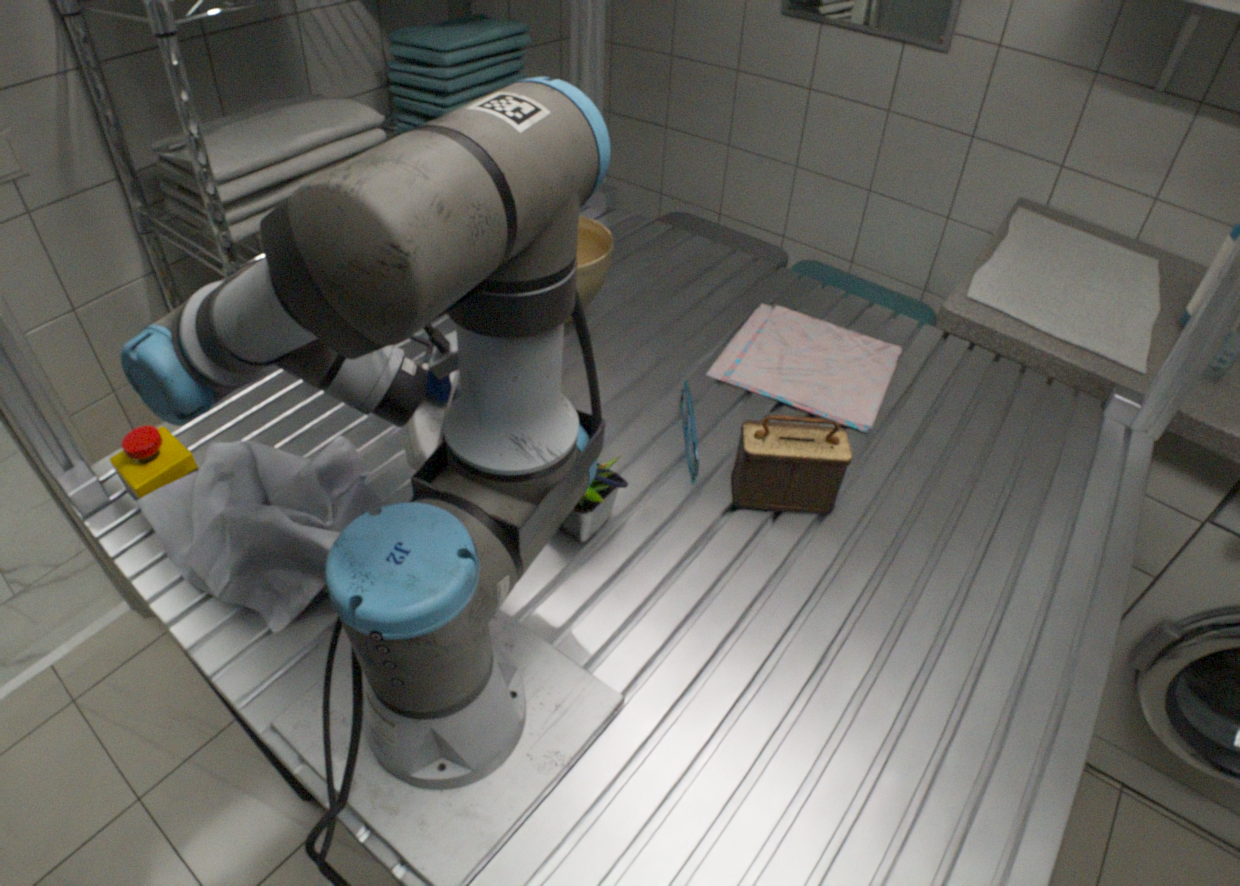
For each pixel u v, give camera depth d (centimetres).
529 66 184.6
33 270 110.6
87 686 147.5
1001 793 51.7
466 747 48.4
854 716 57.2
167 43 79.8
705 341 96.0
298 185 111.9
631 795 52.0
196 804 130.7
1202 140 115.7
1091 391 97.4
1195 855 125.4
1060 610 64.9
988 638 64.0
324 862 46.6
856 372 91.5
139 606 159.4
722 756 54.5
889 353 94.9
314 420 82.1
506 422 43.9
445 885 45.3
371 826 48.1
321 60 137.3
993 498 76.0
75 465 70.2
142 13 106.0
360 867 124.8
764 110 171.5
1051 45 124.1
